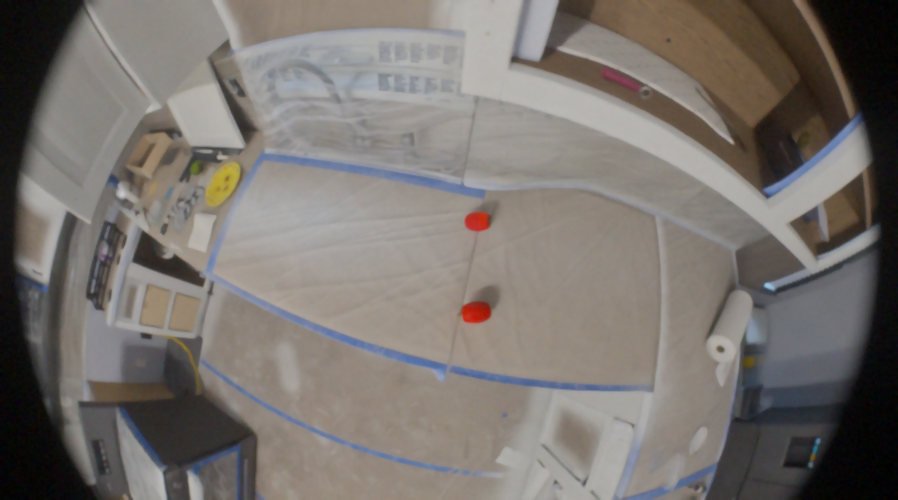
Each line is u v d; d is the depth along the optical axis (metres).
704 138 0.200
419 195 0.720
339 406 1.249
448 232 0.680
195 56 0.314
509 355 0.572
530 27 0.168
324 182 0.731
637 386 0.525
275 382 1.262
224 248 0.638
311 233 0.668
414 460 1.145
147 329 0.758
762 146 0.236
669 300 0.618
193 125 0.690
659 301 0.619
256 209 0.696
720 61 0.210
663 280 0.643
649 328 0.589
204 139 0.760
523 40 0.184
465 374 0.549
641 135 0.211
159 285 0.889
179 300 1.067
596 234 0.694
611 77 0.205
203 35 0.301
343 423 1.209
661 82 0.232
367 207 0.704
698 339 0.563
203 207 0.699
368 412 1.249
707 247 0.693
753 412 0.630
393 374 1.343
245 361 1.287
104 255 0.492
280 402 1.215
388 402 1.279
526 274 0.646
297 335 1.391
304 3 0.325
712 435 0.408
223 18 0.319
